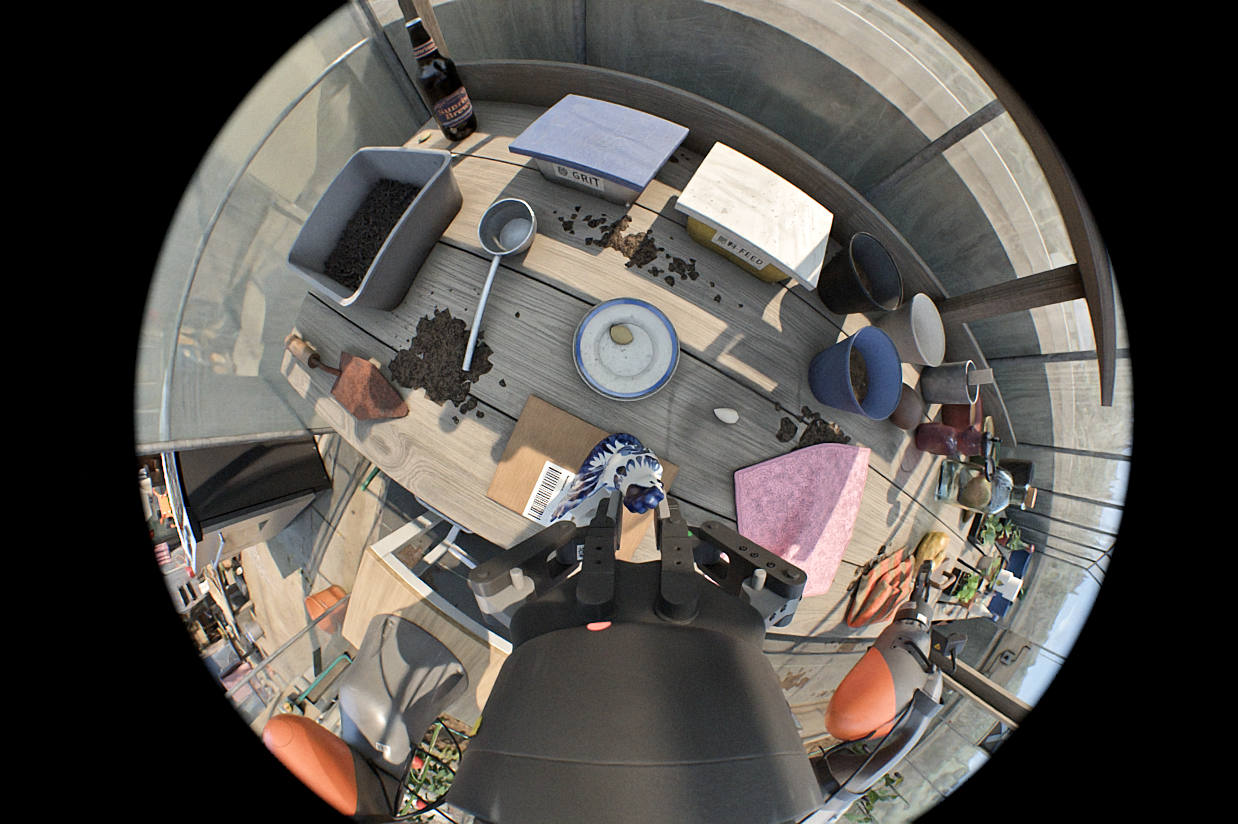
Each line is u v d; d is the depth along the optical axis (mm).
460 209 283
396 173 238
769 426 323
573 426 296
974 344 275
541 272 296
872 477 343
